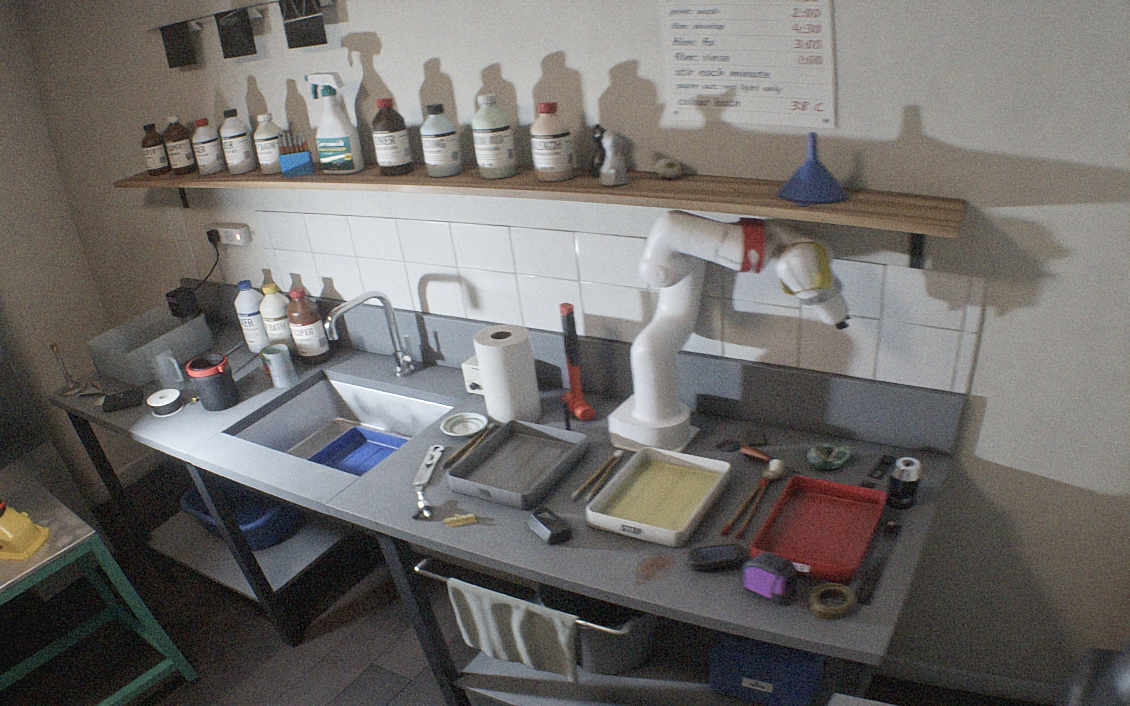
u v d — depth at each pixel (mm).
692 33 1342
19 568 1620
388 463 1686
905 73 1210
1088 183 1150
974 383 1450
